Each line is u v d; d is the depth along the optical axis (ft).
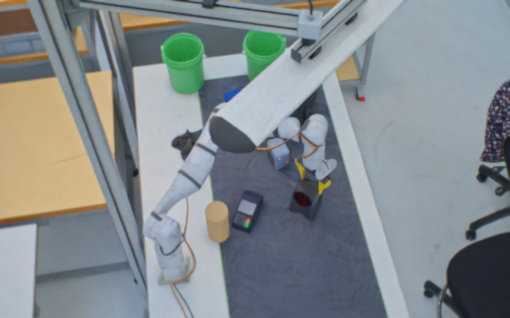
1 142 8.590
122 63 9.649
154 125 8.753
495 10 13.645
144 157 8.452
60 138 8.628
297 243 7.734
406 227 10.690
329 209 8.001
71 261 10.338
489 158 10.175
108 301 9.954
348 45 4.911
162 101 8.993
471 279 7.991
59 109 8.911
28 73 9.791
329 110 8.896
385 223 10.732
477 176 11.125
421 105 12.172
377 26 5.069
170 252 6.835
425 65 12.751
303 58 4.641
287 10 4.527
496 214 10.298
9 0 8.588
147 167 8.363
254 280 7.463
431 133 11.796
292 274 7.506
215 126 4.450
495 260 8.139
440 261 10.339
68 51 5.033
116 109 9.784
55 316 9.817
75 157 8.452
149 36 10.135
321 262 7.592
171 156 8.461
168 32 10.136
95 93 9.075
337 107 8.932
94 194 8.130
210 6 4.524
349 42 4.922
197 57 8.562
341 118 8.822
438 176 11.263
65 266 10.288
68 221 10.753
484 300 7.837
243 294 7.365
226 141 4.389
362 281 7.456
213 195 8.117
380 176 11.263
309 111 8.599
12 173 8.309
